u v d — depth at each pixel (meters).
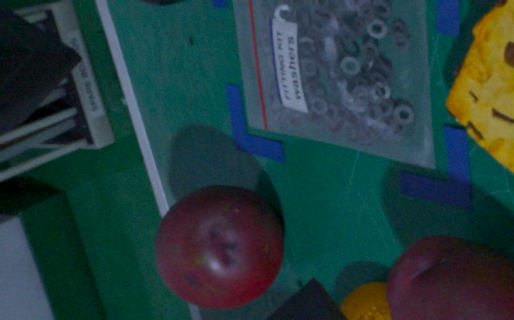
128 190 2.286
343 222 0.527
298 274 0.573
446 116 0.448
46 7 2.156
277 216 0.548
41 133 2.181
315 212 0.541
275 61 0.501
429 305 0.408
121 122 2.199
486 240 0.458
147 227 2.284
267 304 0.608
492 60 0.395
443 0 0.424
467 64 0.406
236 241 0.523
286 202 0.557
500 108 0.400
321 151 0.519
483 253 0.423
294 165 0.540
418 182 0.475
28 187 2.672
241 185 0.582
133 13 0.599
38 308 2.489
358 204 0.513
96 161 2.346
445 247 0.426
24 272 2.461
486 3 0.410
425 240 0.431
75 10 2.169
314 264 0.559
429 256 0.422
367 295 0.504
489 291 0.399
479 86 0.404
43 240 2.481
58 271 2.511
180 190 0.633
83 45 2.184
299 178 0.541
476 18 0.416
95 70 2.199
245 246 0.524
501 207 0.444
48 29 2.172
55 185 2.549
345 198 0.519
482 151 0.440
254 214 0.528
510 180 0.435
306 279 0.569
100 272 2.543
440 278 0.411
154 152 0.639
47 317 2.507
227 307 0.550
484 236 0.458
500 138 0.406
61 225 2.514
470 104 0.411
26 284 2.466
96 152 2.330
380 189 0.497
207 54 0.560
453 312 0.400
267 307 0.609
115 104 2.190
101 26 2.116
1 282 2.421
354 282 0.539
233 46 0.541
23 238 2.458
